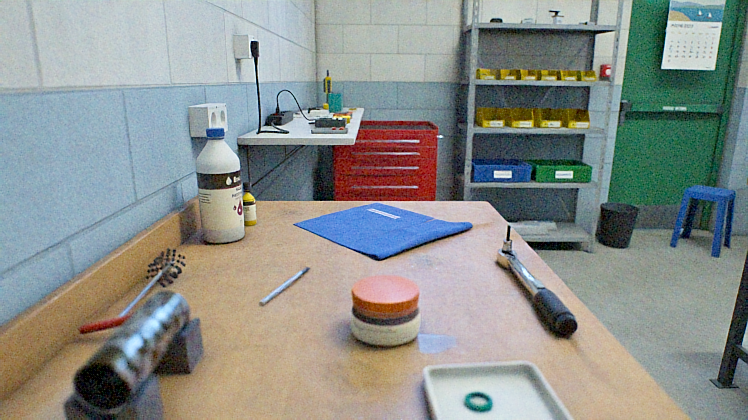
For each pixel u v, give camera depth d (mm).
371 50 3419
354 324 619
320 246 972
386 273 839
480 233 1061
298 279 811
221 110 1150
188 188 1060
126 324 481
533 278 754
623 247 3524
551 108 3409
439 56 3436
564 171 3296
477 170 3287
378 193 3187
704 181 3870
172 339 513
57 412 476
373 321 598
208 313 689
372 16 3357
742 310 1810
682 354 2142
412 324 610
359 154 3116
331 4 3332
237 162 970
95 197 697
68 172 633
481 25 3015
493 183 3291
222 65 1296
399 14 3356
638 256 3367
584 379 540
